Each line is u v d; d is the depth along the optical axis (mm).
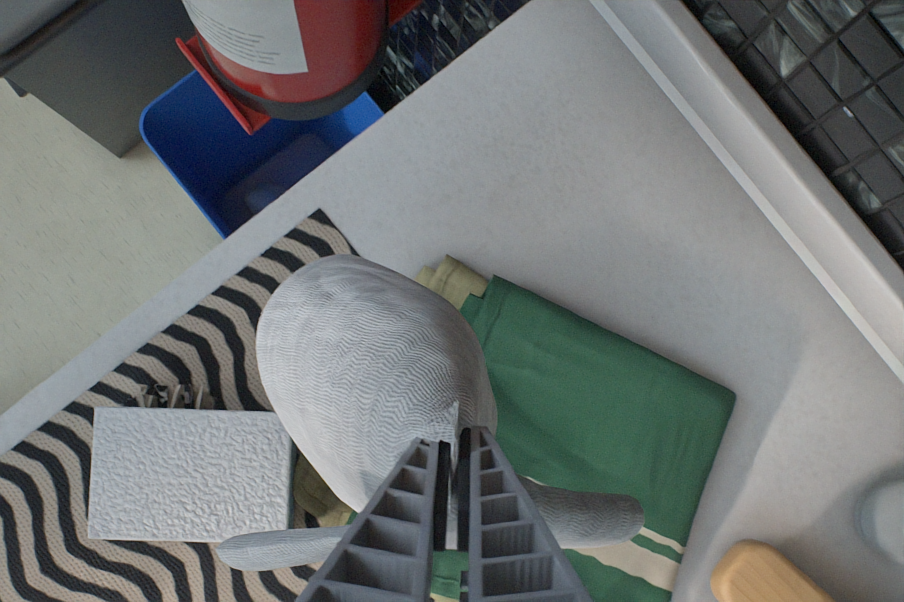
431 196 475
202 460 424
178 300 464
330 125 1252
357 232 472
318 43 613
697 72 454
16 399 1306
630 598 461
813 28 389
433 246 473
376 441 190
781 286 482
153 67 1158
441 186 476
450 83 480
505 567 124
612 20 485
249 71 658
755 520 473
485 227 475
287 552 188
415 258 472
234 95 731
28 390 1308
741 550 441
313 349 256
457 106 479
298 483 446
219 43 628
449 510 163
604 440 462
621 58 486
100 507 420
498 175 478
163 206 1336
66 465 455
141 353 457
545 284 475
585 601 114
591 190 480
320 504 456
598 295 476
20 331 1313
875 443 479
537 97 482
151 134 1012
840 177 444
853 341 482
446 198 475
